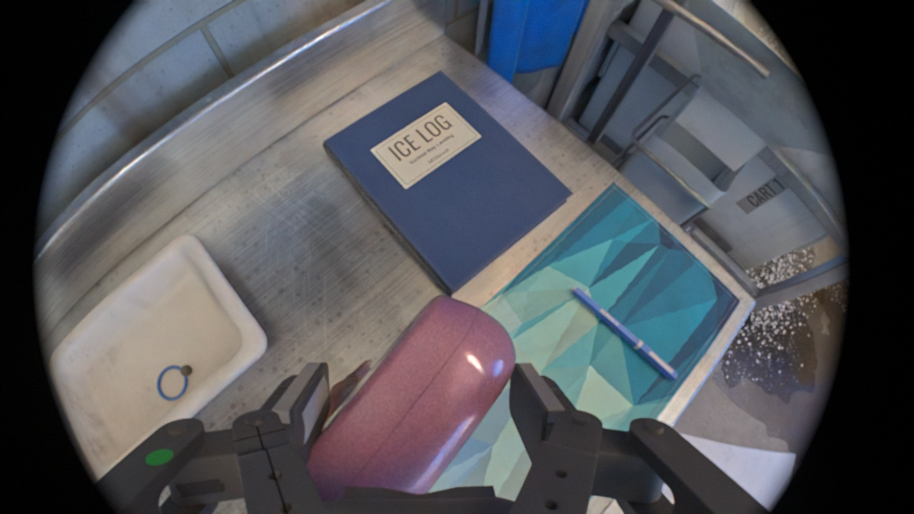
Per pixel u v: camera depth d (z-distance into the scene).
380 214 0.412
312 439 0.111
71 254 0.330
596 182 0.445
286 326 0.377
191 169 0.386
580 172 0.449
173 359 0.358
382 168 0.420
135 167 0.330
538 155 0.455
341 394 0.269
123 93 0.330
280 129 0.441
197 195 0.419
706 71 0.409
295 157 0.445
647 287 0.401
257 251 0.403
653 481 0.083
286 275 0.395
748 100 0.385
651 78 0.949
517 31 0.556
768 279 1.353
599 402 0.360
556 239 0.417
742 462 0.487
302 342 0.372
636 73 0.731
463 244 0.392
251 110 0.389
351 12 0.396
